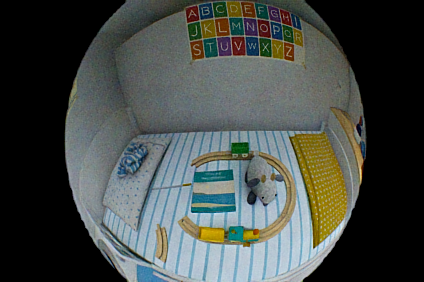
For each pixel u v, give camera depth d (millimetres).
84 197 254
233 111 733
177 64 593
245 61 553
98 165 451
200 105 733
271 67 546
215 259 310
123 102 726
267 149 613
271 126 757
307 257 200
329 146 499
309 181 425
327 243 172
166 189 524
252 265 273
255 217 401
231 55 544
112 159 586
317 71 471
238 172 548
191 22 447
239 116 747
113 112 630
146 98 729
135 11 311
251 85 626
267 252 295
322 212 299
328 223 243
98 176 438
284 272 204
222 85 647
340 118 455
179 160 635
